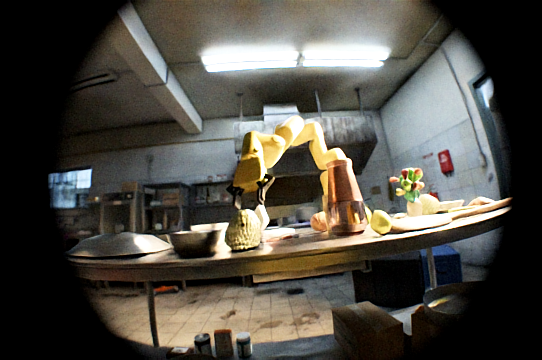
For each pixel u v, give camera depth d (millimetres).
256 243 514
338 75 2971
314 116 4000
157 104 3178
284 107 3299
